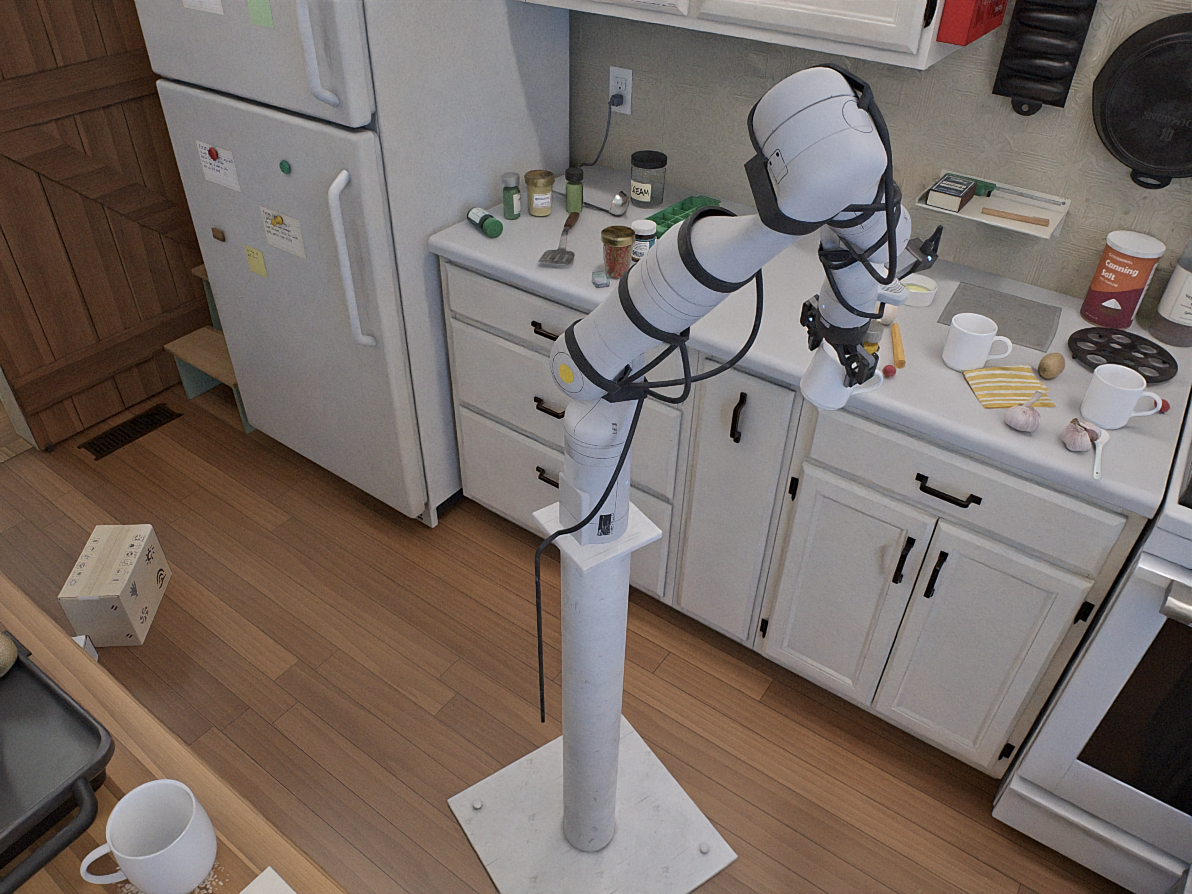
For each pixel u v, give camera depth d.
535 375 2.016
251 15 1.744
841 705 2.052
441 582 2.351
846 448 1.584
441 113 1.907
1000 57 1.662
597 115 2.297
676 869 1.716
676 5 1.669
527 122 2.158
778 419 1.653
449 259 2.015
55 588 2.301
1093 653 1.432
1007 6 1.611
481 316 2.027
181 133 2.127
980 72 1.697
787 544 1.798
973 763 1.811
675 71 2.097
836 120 0.677
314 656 2.142
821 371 1.294
